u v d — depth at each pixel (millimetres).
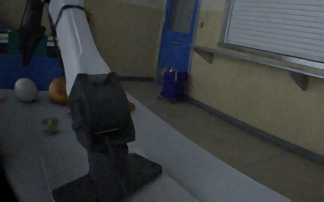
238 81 2957
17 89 417
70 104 253
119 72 3863
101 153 252
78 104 243
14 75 530
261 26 2902
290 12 2641
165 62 4115
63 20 297
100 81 304
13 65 528
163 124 616
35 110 429
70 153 339
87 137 238
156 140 513
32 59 594
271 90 2643
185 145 525
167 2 4176
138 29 4000
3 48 2110
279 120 2559
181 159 457
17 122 335
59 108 501
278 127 2562
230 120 3009
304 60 2375
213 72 3254
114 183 263
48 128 365
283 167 2044
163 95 3345
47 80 639
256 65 2790
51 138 354
